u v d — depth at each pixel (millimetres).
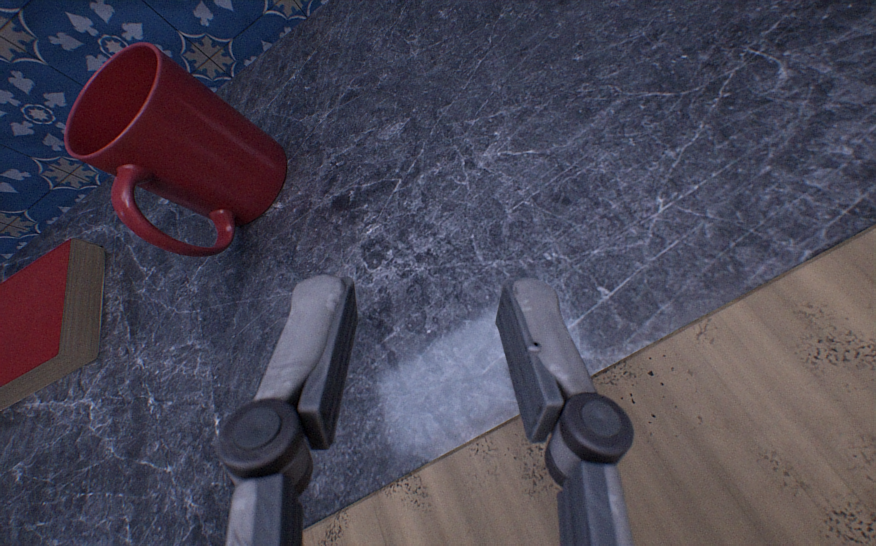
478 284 210
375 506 176
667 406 148
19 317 320
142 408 274
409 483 174
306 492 210
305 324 77
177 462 248
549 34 244
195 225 315
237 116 260
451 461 170
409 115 266
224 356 261
